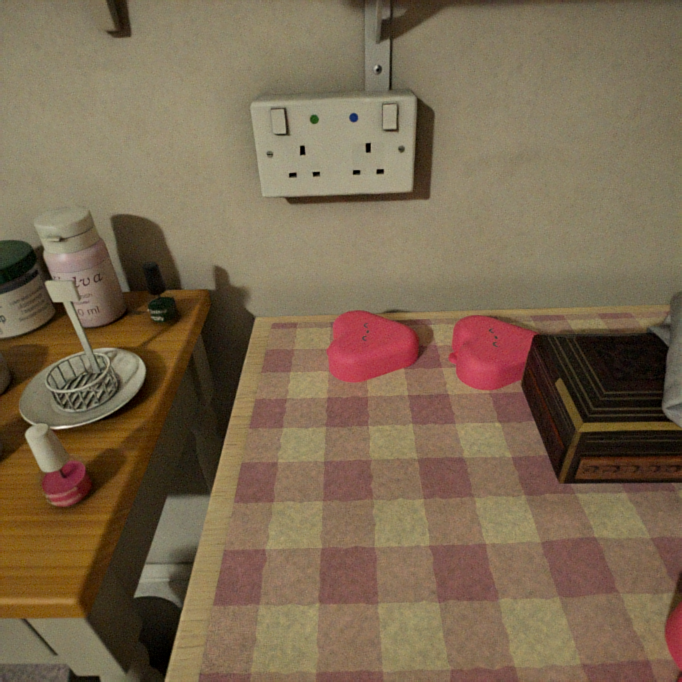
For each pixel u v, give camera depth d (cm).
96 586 30.2
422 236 54.6
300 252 55.8
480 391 44.6
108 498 33.7
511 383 45.1
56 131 48.1
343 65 44.7
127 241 55.0
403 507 35.3
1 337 48.9
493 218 53.3
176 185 51.3
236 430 42.5
